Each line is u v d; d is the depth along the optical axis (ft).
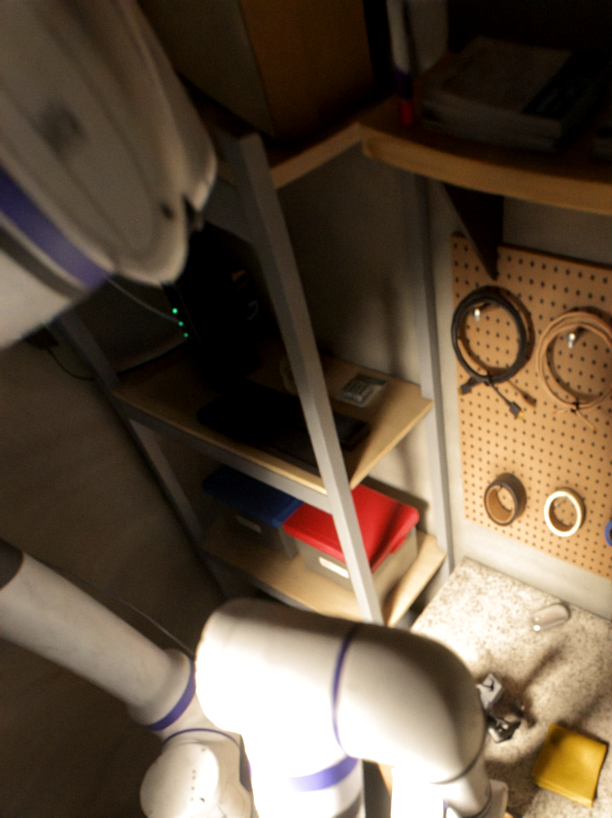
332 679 1.441
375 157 2.362
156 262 1.428
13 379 3.799
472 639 4.460
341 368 4.135
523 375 3.391
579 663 4.296
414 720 1.425
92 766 5.119
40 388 3.886
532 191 2.101
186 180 1.710
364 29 2.591
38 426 3.922
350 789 1.783
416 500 4.872
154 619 5.152
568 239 2.811
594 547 4.008
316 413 2.877
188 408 3.877
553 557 4.403
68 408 4.009
